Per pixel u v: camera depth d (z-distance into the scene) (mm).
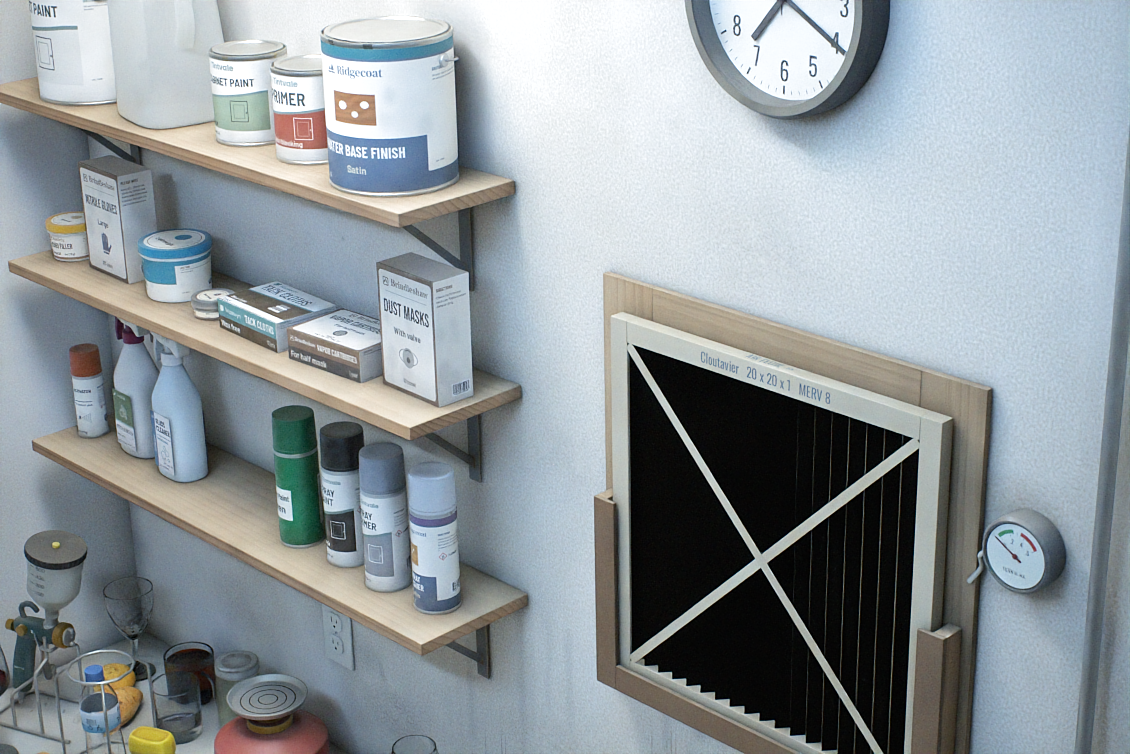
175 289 2978
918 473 2158
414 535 2689
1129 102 1891
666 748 2656
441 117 2486
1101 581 2033
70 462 3229
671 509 2485
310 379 2690
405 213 2432
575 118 2444
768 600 2395
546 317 2587
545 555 2728
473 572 2836
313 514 2907
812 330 2261
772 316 2299
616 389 2472
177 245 2972
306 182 2559
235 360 2783
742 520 2394
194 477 3137
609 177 2430
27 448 3368
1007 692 2202
